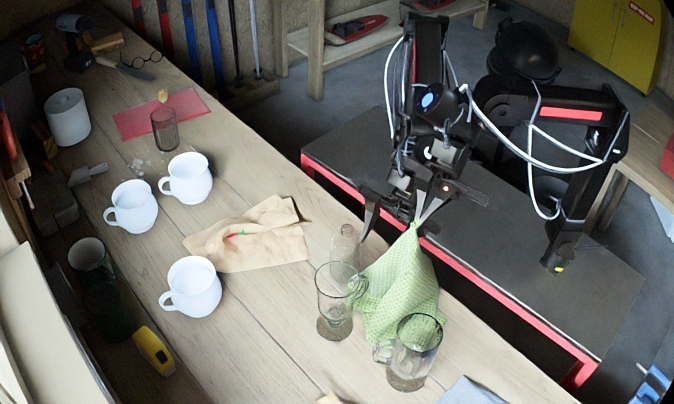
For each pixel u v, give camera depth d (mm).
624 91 3387
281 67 3194
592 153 878
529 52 1965
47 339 509
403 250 886
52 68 1659
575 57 3674
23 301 541
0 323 506
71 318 820
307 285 1049
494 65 2121
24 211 1132
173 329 962
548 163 2739
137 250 1095
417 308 997
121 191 1119
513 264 1125
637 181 1586
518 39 1985
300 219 1164
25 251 596
